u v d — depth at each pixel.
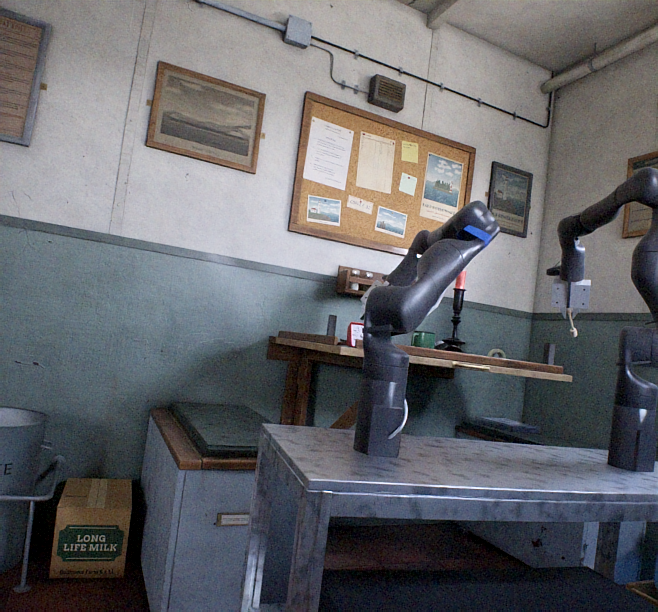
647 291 1.237
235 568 1.246
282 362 2.049
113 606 1.333
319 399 2.115
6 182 1.661
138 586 1.457
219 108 1.935
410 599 1.057
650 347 1.183
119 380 1.805
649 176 1.282
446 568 1.863
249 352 1.994
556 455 1.270
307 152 2.076
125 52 1.807
